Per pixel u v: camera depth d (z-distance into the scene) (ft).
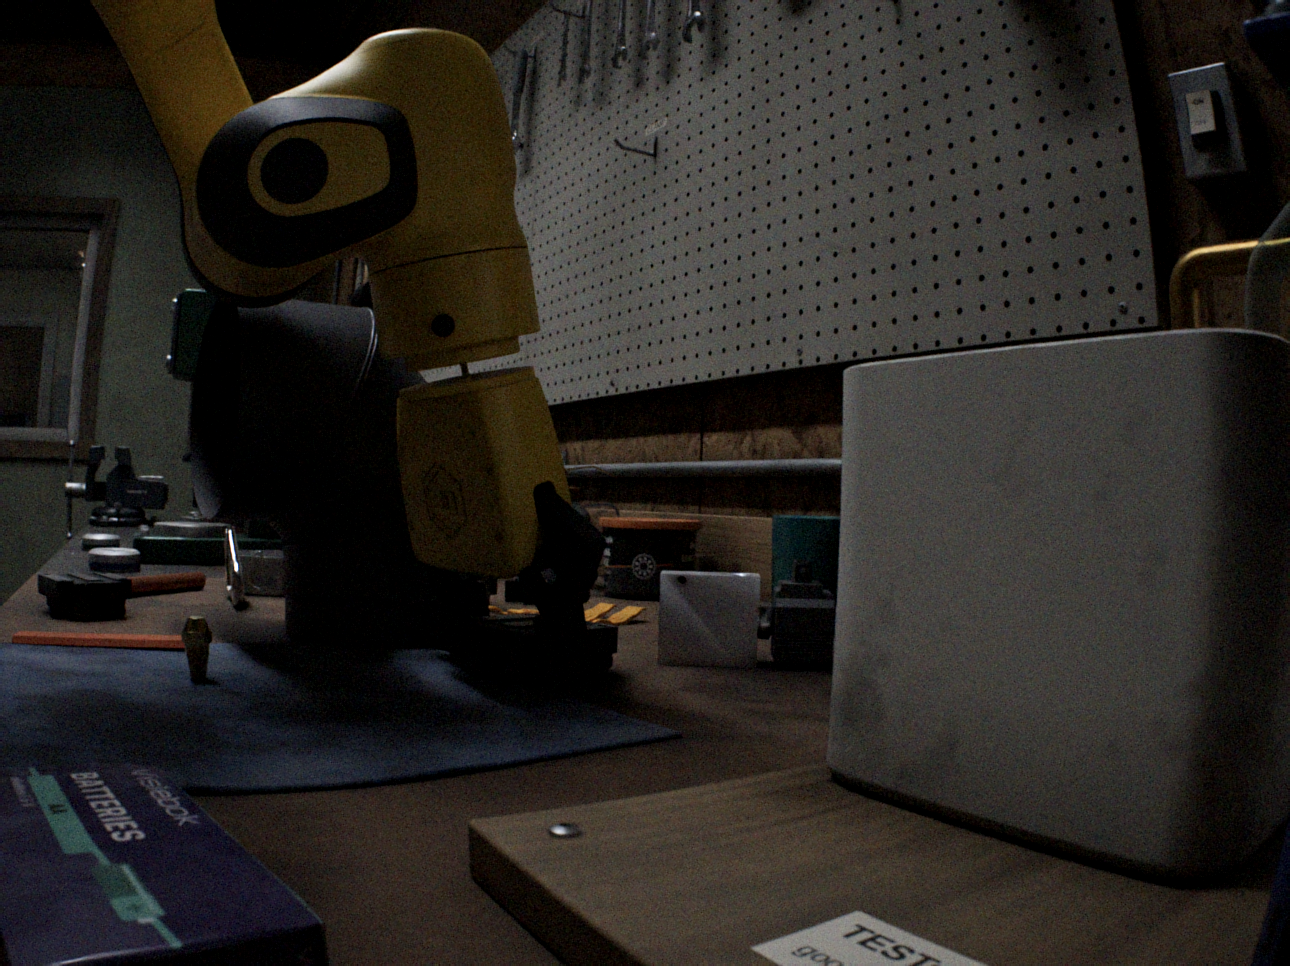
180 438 9.334
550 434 1.557
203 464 2.046
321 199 1.267
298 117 1.227
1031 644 0.698
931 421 0.800
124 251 8.839
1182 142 1.721
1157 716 0.588
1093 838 0.624
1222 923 0.481
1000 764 0.715
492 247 1.456
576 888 0.630
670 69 3.625
